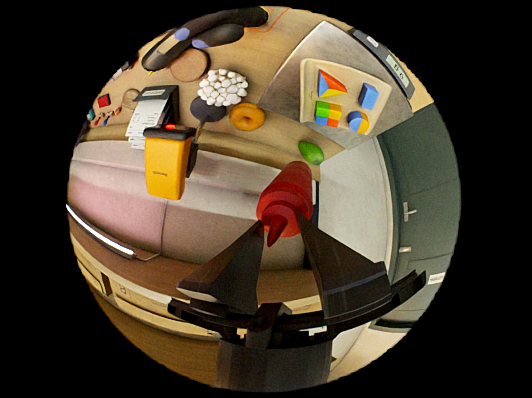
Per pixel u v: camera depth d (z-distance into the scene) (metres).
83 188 0.174
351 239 0.609
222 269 0.066
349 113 0.226
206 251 0.378
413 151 0.636
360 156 0.807
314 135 0.411
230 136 0.452
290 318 0.053
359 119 0.207
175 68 0.155
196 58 0.143
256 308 0.086
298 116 0.291
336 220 0.586
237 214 0.435
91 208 0.203
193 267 0.306
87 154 0.161
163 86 0.203
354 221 0.640
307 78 0.173
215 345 0.262
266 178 0.439
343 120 0.253
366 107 0.169
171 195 0.184
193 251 0.363
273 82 0.205
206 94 0.214
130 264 0.158
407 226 0.684
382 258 0.745
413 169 0.660
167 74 0.172
